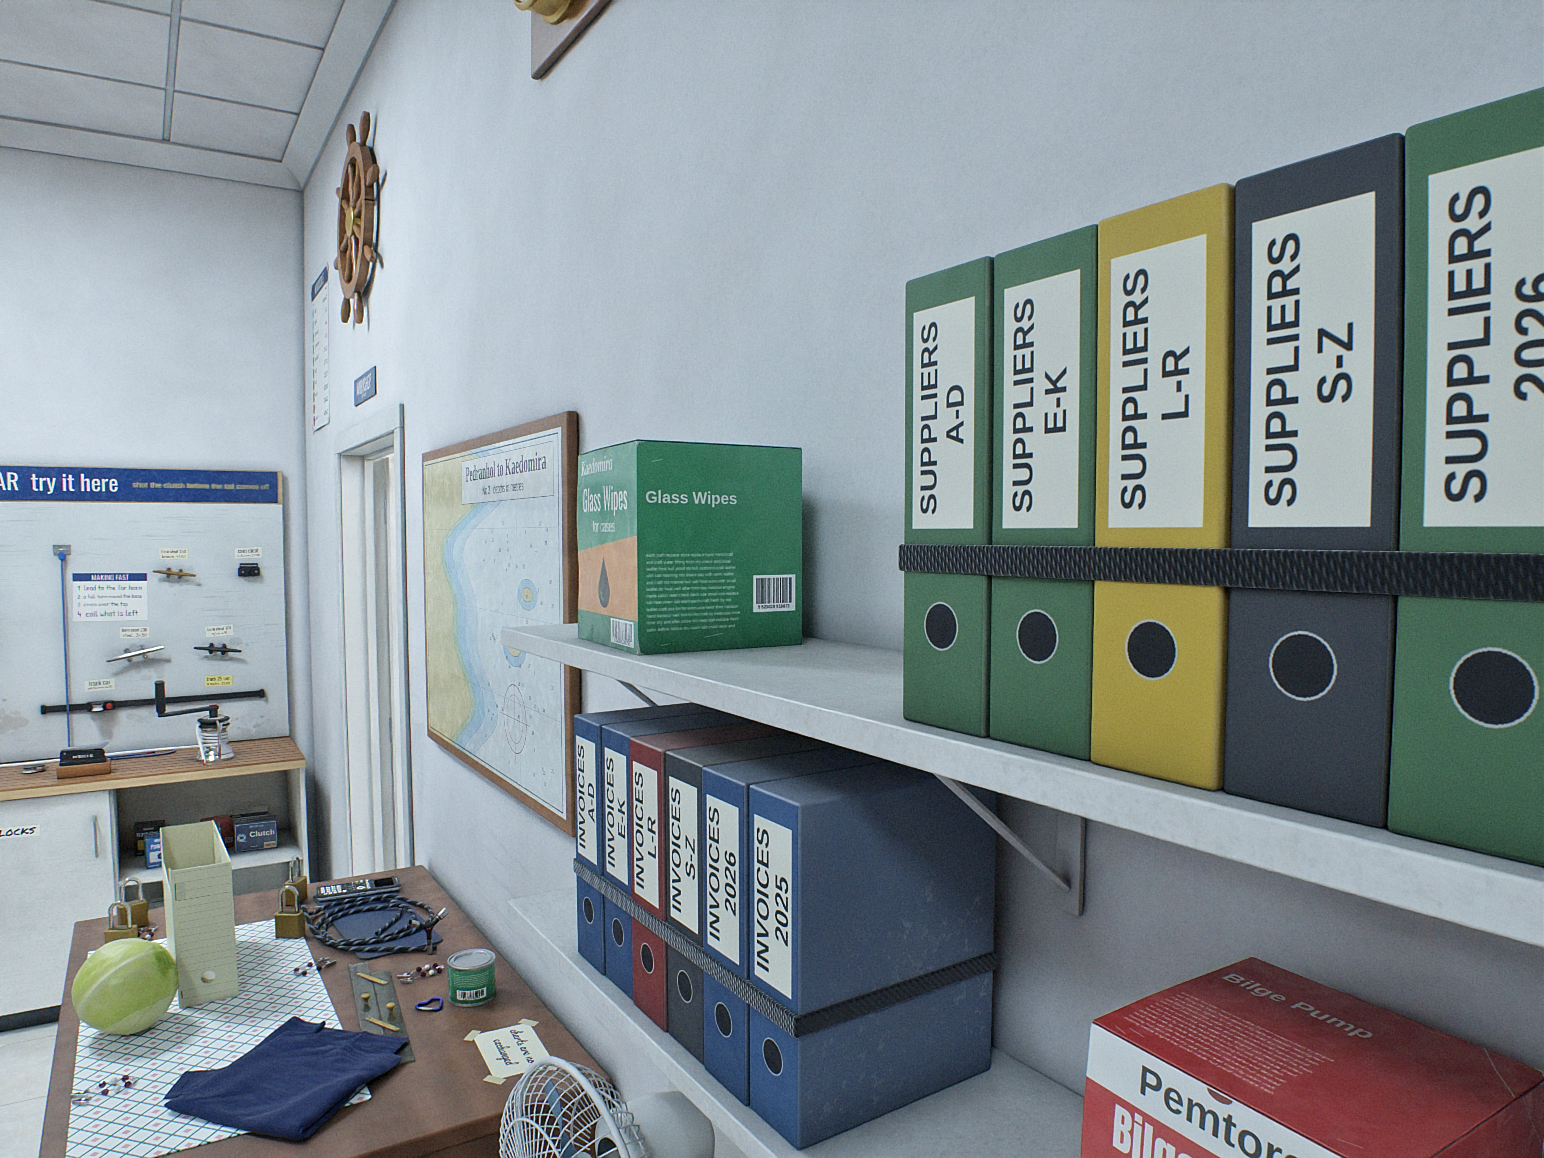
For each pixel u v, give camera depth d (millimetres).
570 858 1689
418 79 2430
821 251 1029
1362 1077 453
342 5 2782
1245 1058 475
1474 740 330
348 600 3481
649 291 1368
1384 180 349
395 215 2661
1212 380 410
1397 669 351
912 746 556
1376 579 355
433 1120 1415
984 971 794
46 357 3636
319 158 3748
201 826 2017
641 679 851
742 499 947
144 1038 1619
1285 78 607
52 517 3646
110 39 2926
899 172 921
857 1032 724
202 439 3955
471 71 2050
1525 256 311
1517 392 315
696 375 1262
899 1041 749
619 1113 968
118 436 3786
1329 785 375
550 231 1680
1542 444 310
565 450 1588
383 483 3530
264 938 2052
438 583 2279
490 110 1945
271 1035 1625
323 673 3937
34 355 3614
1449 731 337
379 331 2860
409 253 2533
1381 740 358
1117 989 740
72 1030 1639
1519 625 317
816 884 696
